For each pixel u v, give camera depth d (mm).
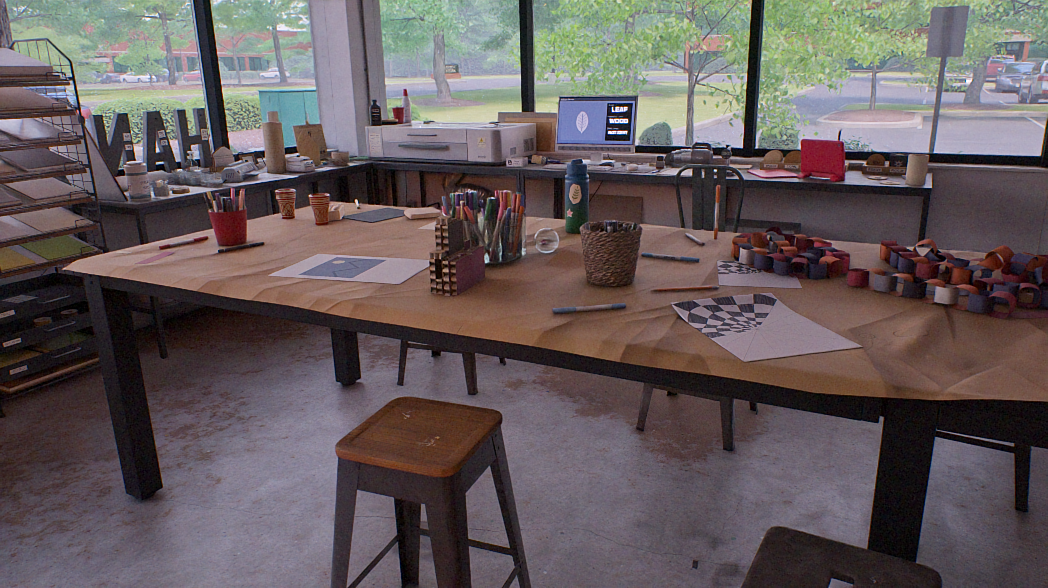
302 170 4896
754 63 4686
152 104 16126
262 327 4543
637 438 3089
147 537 2491
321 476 2847
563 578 2249
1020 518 2498
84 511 2648
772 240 2337
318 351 4131
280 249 2557
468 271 2037
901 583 1291
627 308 1854
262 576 2285
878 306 1831
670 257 2313
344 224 2960
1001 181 4200
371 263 2339
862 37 11222
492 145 4966
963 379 1401
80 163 3883
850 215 4611
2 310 3338
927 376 1418
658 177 4459
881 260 2257
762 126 9734
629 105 4924
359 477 1713
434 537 1664
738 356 1531
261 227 2934
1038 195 4137
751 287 2009
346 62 5666
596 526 2501
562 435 3128
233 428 3249
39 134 3445
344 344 3583
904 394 1362
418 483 1656
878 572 1320
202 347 4228
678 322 1745
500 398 3493
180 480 2839
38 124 3576
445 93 26900
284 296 2041
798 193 4717
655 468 2856
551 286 2056
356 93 5746
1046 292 1764
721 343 1605
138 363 2609
